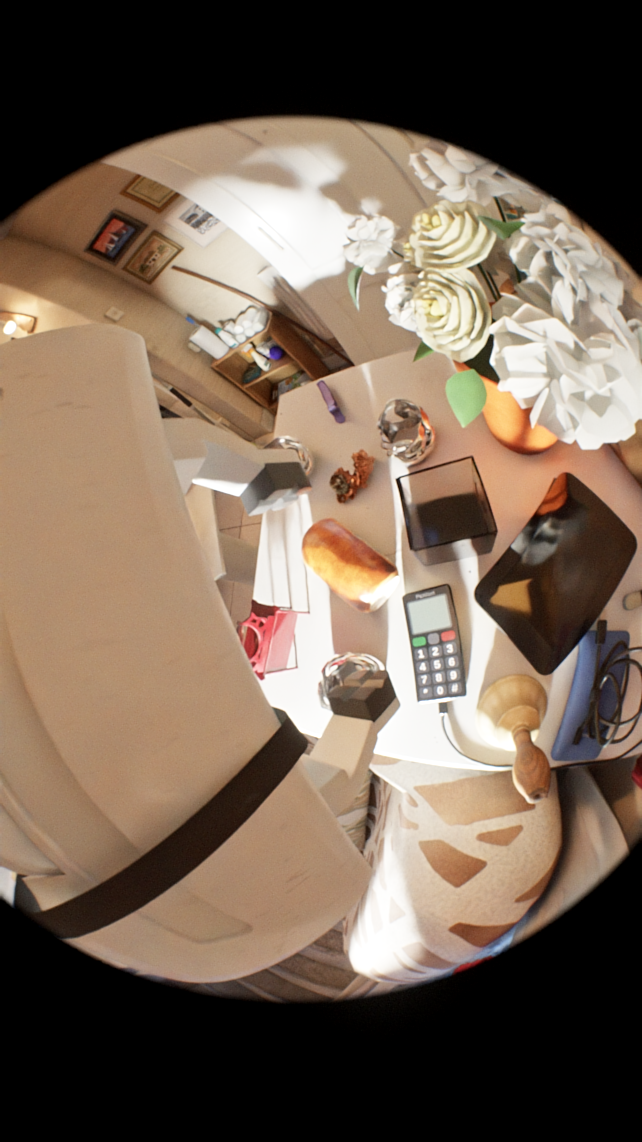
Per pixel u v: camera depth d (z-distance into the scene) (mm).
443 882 123
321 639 342
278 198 318
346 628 325
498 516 241
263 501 84
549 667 162
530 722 140
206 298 1056
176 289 952
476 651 231
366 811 551
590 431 74
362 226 107
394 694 80
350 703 77
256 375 1482
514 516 230
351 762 63
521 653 185
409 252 104
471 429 270
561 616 165
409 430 322
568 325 52
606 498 156
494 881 82
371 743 68
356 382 390
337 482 348
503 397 147
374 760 431
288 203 344
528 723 140
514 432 193
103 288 701
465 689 218
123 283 782
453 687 225
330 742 75
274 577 408
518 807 164
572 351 58
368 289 741
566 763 126
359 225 106
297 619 369
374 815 560
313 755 75
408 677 267
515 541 206
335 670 314
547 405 105
